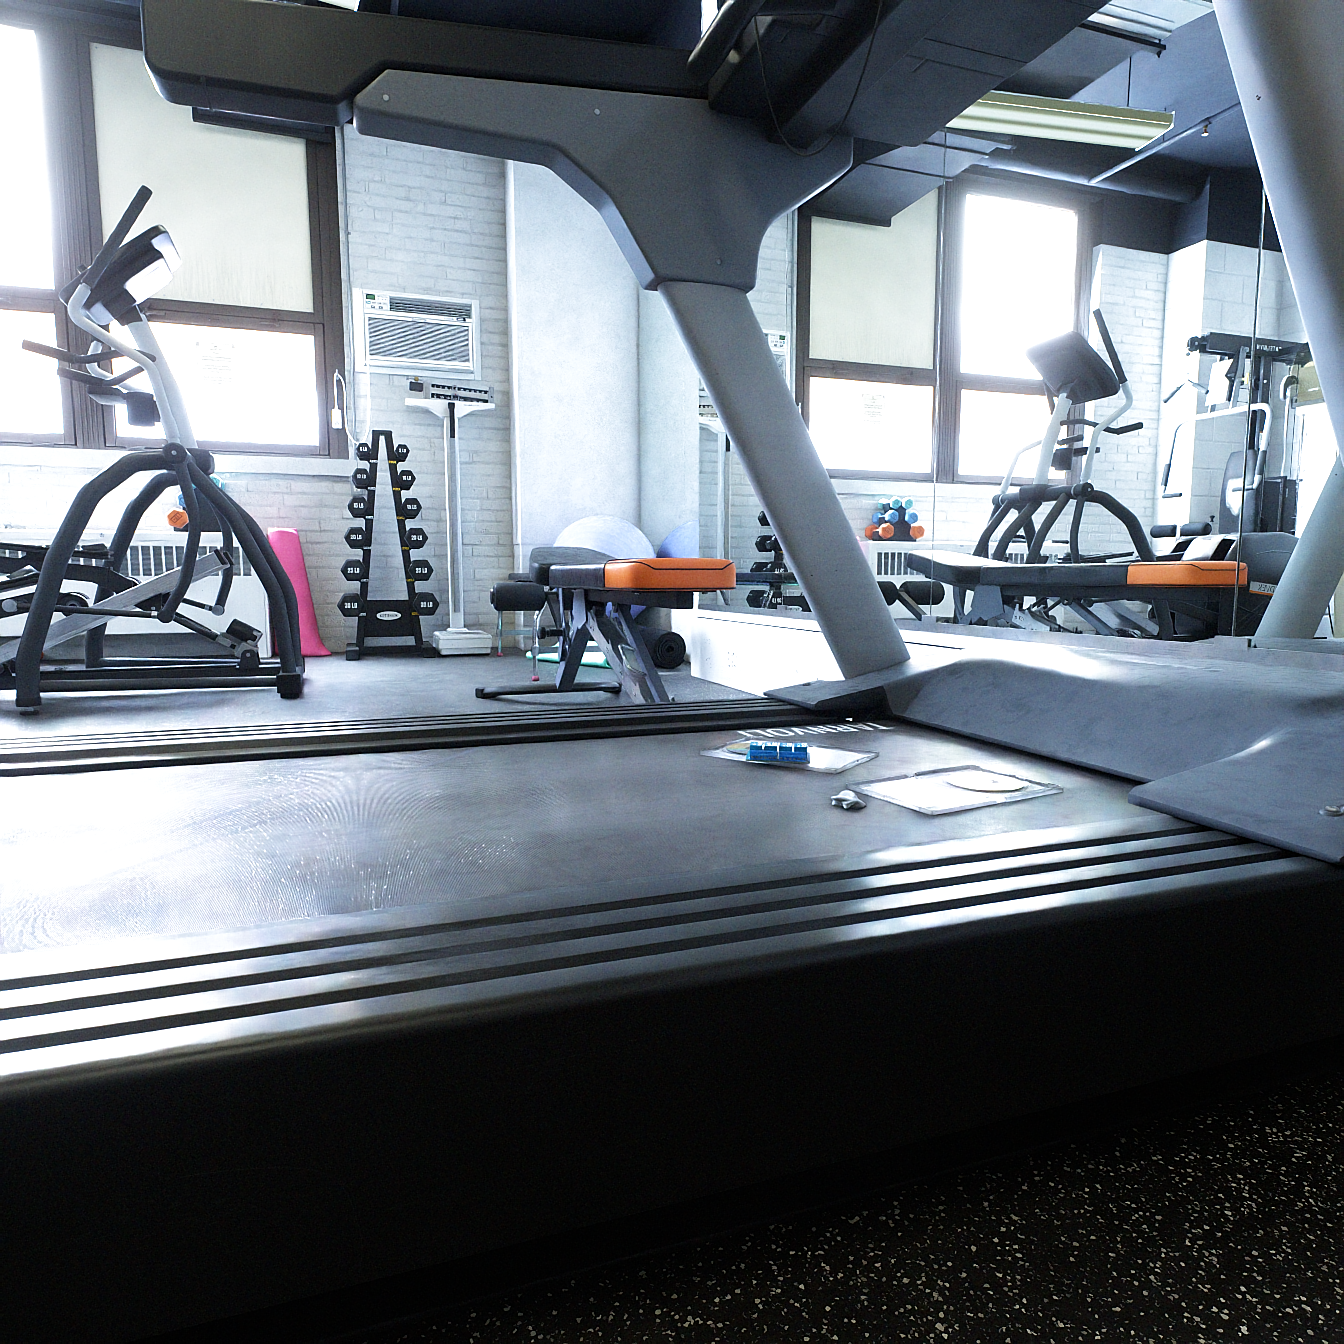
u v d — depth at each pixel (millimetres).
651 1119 460
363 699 3071
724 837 758
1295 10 516
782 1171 491
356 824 799
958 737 1223
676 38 4366
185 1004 426
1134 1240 570
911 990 508
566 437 5021
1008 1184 622
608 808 852
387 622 4759
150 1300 386
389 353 4848
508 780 970
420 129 1215
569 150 1263
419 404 4884
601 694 3192
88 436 4568
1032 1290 530
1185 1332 501
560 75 1249
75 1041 401
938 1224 584
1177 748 932
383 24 1167
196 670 3254
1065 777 981
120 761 1039
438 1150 423
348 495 4950
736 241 1360
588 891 578
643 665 2054
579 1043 442
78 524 2766
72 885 642
